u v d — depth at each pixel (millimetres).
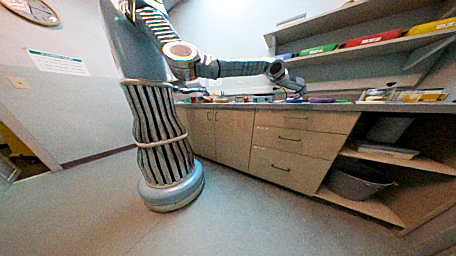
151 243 526
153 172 584
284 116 582
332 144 524
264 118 657
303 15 653
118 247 513
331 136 514
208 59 281
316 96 879
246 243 520
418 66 608
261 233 558
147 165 565
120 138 1463
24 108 887
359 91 759
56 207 715
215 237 545
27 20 826
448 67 522
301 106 523
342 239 529
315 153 578
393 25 603
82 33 1040
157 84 488
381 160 483
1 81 796
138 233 567
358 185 578
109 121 1335
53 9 878
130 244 523
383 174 603
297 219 621
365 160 831
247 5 911
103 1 331
